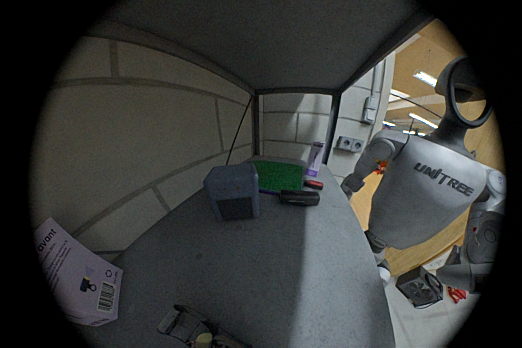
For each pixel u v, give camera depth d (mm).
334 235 147
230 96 293
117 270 51
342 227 159
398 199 135
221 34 87
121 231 87
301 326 54
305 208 210
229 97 291
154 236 126
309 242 141
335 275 94
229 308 69
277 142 677
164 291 65
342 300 67
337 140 528
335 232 152
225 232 157
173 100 138
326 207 210
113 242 70
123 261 70
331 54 124
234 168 158
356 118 418
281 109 550
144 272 73
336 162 599
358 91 337
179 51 89
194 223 167
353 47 84
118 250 76
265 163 441
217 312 63
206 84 192
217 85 225
